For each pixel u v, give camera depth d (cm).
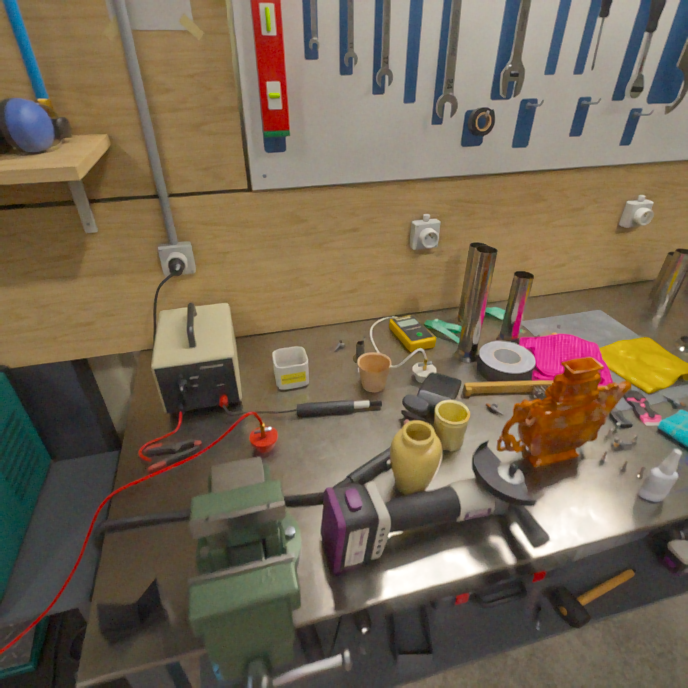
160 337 99.8
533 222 131.2
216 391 98.6
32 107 71.7
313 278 122.8
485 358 111.3
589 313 138.0
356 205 114.5
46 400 123.6
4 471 100.5
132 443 93.7
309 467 88.4
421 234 119.2
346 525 63.8
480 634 128.2
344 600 67.4
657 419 98.9
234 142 99.3
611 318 135.5
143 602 65.0
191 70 90.1
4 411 104.6
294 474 87.0
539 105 105.5
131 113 91.4
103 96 88.7
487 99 106.4
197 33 87.0
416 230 119.1
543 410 81.9
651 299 145.8
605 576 142.1
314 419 99.6
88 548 104.7
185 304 117.4
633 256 148.8
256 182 103.3
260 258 115.7
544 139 115.7
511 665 138.3
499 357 116.3
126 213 101.6
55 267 104.1
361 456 90.8
